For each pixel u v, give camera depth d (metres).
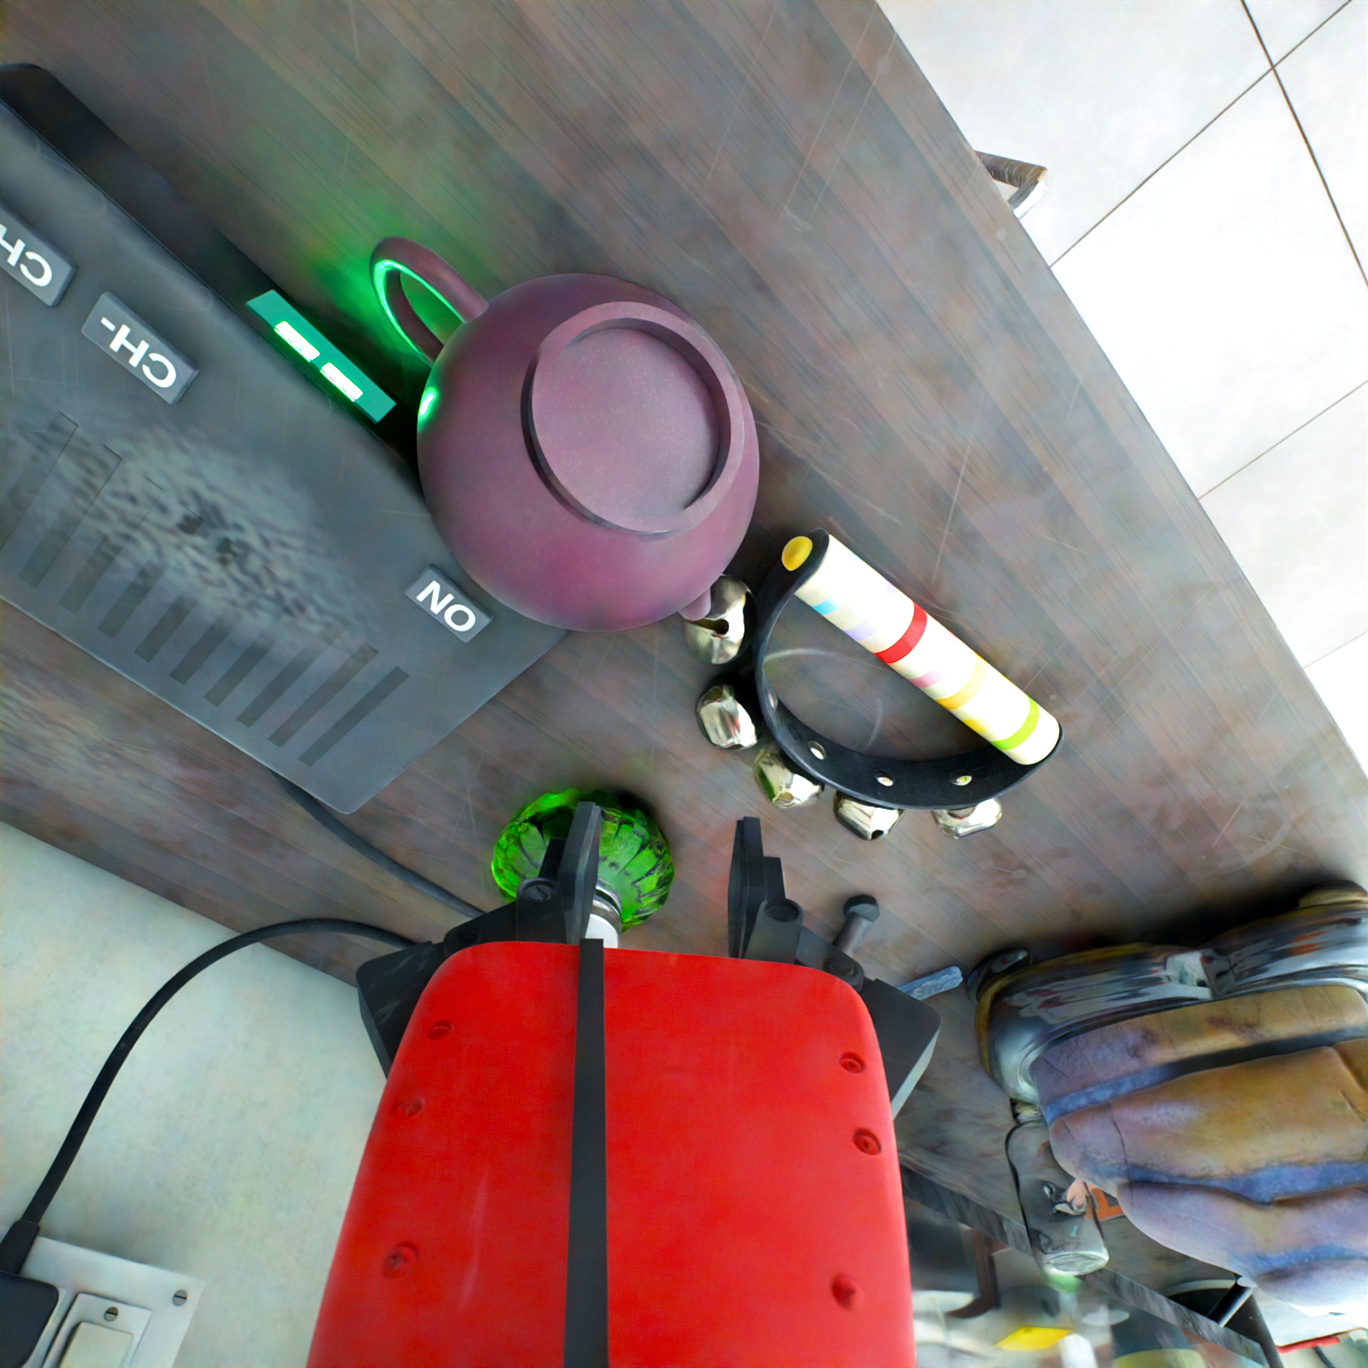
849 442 0.252
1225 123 0.636
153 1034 0.369
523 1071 0.147
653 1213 0.124
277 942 0.415
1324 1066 0.331
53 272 0.184
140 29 0.189
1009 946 0.416
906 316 0.229
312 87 0.196
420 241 0.217
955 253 0.219
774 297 0.226
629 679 0.310
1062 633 0.296
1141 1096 0.353
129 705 0.318
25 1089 0.325
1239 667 0.305
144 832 0.364
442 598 0.239
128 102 0.198
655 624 0.294
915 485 0.261
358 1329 0.109
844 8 0.187
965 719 0.293
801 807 0.321
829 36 0.190
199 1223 0.342
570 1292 0.103
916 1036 0.189
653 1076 0.148
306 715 0.270
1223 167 0.655
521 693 0.314
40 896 0.367
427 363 0.217
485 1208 0.123
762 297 0.226
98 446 0.213
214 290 0.193
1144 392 0.769
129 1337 0.277
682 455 0.190
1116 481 0.260
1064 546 0.274
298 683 0.262
